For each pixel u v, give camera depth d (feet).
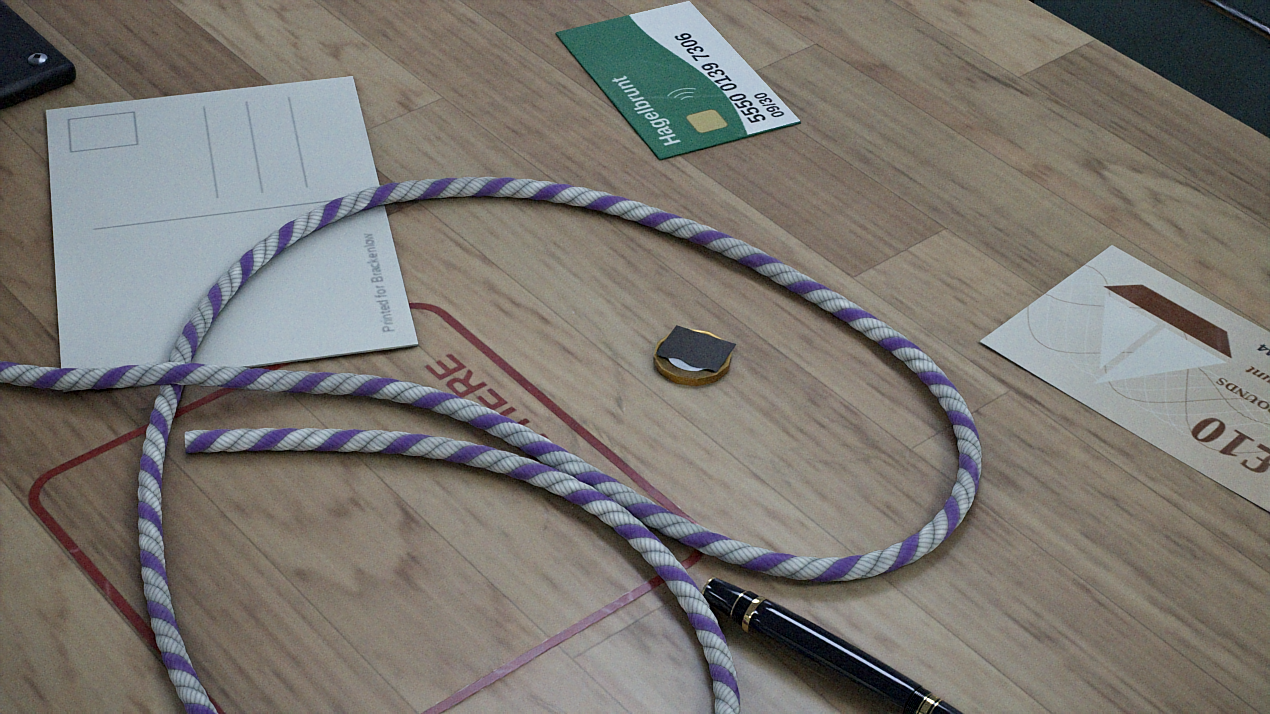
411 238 2.387
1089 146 2.543
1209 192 2.481
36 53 2.587
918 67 2.658
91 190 2.428
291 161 2.476
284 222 2.392
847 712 1.904
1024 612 1.996
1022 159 2.521
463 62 2.644
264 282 2.315
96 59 2.633
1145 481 2.127
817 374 2.234
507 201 2.440
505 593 2.000
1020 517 2.087
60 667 1.922
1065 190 2.478
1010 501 2.103
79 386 2.163
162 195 2.424
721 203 2.445
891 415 2.191
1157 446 2.164
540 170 2.484
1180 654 1.962
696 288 2.333
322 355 2.230
